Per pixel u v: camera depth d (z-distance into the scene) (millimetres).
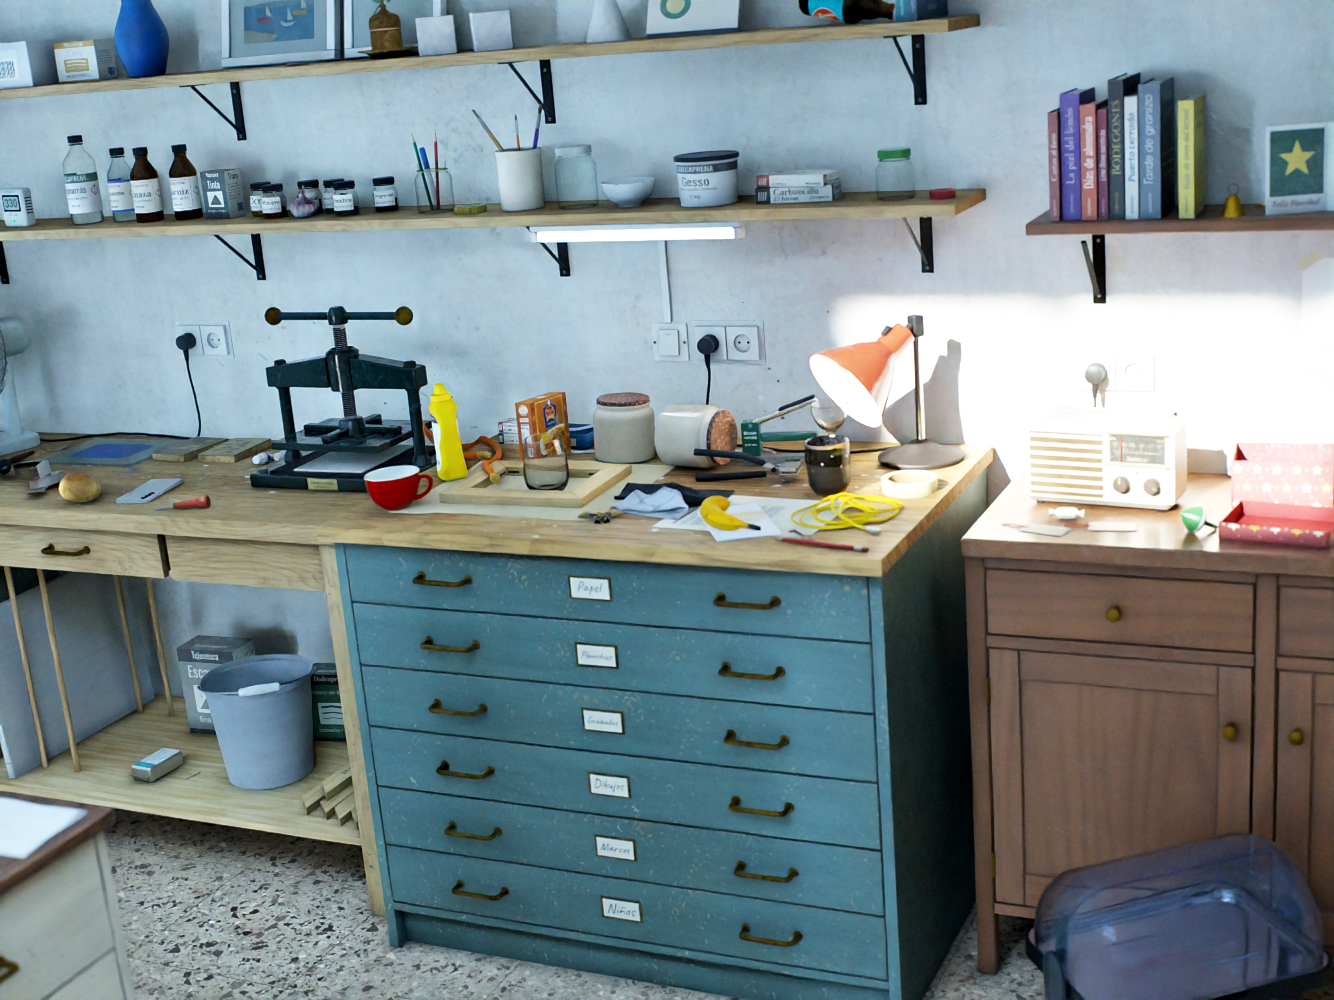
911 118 3380
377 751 3458
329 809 3791
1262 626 2913
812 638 3001
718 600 3022
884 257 3481
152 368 4327
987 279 3409
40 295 4410
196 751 4203
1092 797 3133
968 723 3458
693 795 3182
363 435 3763
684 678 3119
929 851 3246
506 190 3603
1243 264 3205
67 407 4479
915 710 3122
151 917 3791
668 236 3424
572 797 3295
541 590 3191
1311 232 3141
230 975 3532
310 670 4019
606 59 3604
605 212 3470
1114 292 3316
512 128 3736
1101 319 3340
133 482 3933
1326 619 2866
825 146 3466
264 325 4150
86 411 4456
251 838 4124
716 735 3126
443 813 3434
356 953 3578
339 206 3776
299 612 4354
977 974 3317
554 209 3591
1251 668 2942
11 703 4121
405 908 3546
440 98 3786
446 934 3561
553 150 3711
